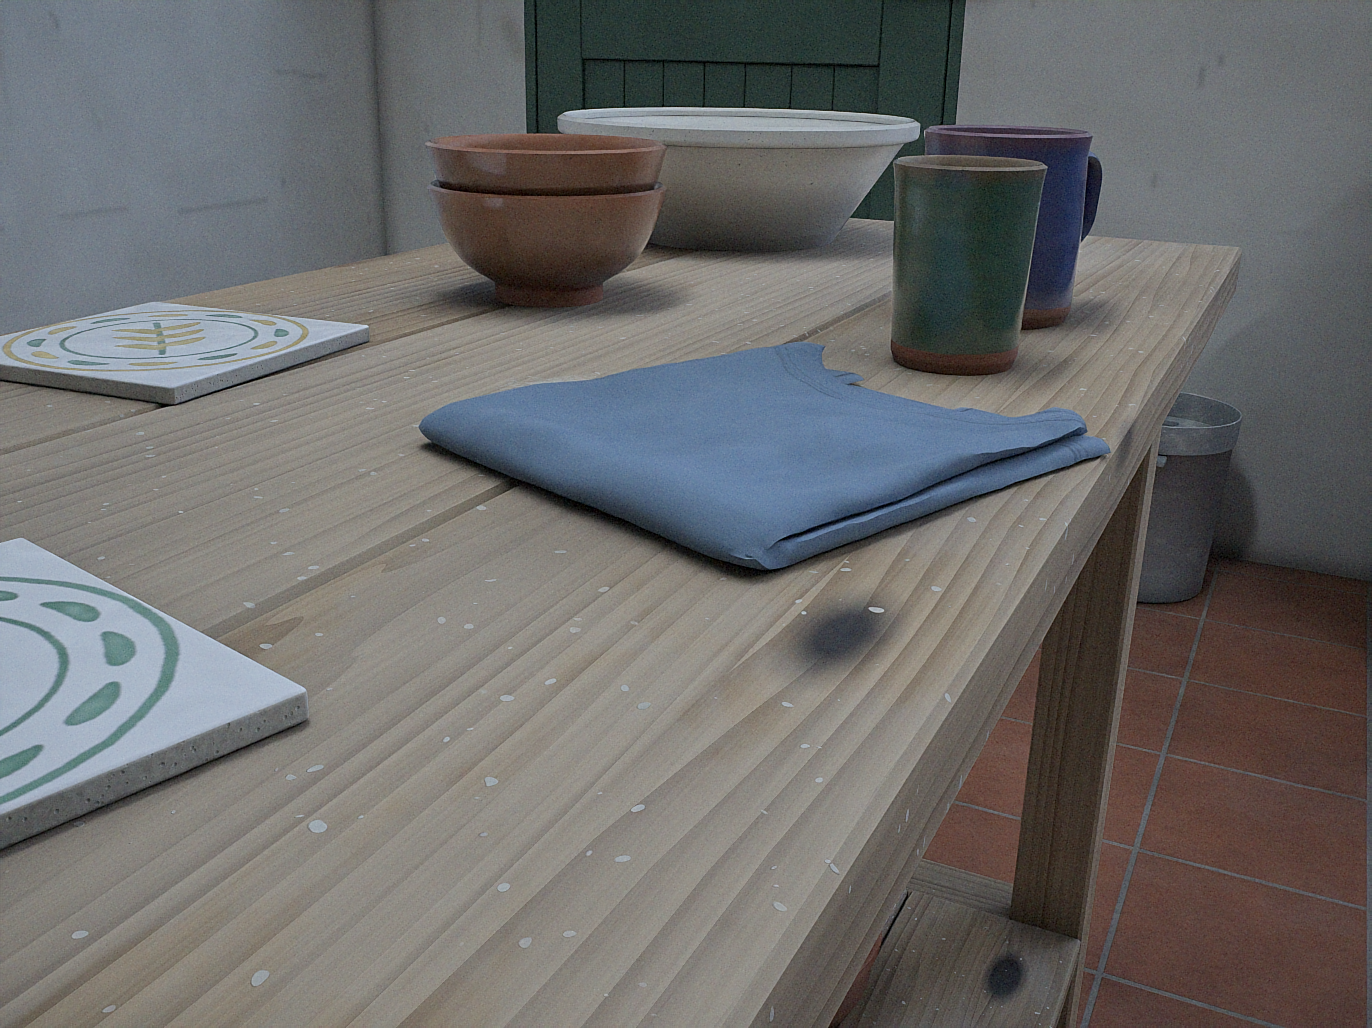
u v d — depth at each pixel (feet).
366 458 1.470
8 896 0.716
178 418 1.610
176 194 8.347
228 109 8.619
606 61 9.049
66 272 7.712
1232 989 4.368
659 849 0.768
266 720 0.874
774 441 1.443
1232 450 7.282
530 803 0.812
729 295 2.460
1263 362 7.691
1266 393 7.732
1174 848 5.135
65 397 1.694
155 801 0.807
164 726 0.840
